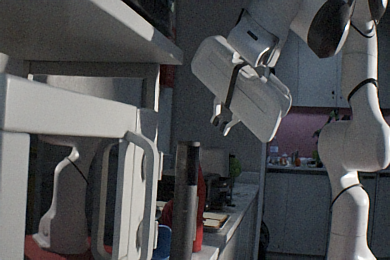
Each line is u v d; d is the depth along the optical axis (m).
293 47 4.545
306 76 4.434
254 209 2.372
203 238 1.080
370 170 0.881
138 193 0.678
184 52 2.730
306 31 0.690
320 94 4.330
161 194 1.501
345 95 0.975
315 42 0.676
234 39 0.662
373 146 0.852
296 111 4.736
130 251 0.652
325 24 0.652
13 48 0.822
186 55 2.721
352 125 0.933
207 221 1.219
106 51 0.753
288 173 4.216
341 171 0.957
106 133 0.561
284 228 4.112
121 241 0.617
